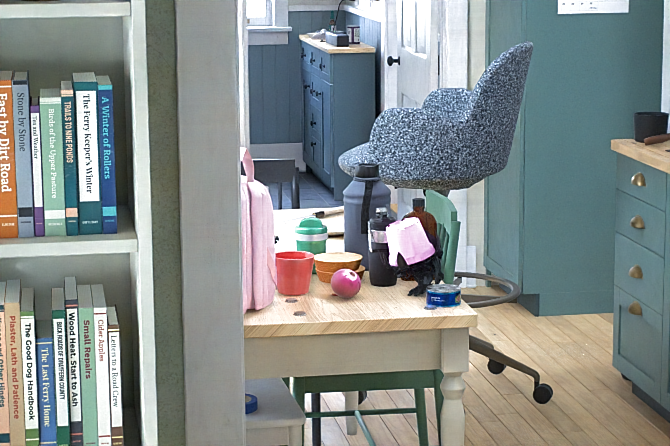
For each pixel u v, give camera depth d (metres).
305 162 10.882
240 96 7.319
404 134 5.501
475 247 7.622
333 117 9.849
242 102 7.325
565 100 6.941
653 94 6.999
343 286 4.135
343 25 10.938
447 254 4.645
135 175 2.279
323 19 10.909
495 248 7.428
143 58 2.218
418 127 5.485
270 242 4.073
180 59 2.507
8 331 2.308
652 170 5.468
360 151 5.752
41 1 2.251
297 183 5.620
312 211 5.371
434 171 5.529
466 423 5.638
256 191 3.990
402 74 8.314
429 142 5.497
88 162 2.288
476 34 7.463
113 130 2.286
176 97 2.535
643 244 5.579
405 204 8.378
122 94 2.511
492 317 7.089
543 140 6.956
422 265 4.277
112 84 2.506
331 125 9.851
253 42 10.851
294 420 4.186
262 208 4.002
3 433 2.336
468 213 7.607
